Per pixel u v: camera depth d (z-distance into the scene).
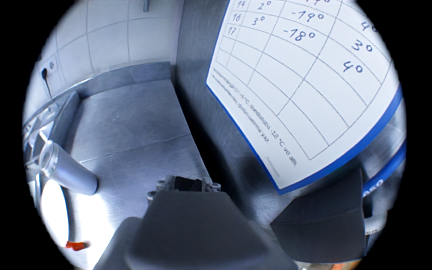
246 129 0.137
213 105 0.236
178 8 0.264
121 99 0.343
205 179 0.153
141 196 0.191
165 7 0.238
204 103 0.275
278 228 0.071
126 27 0.227
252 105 0.120
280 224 0.070
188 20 0.247
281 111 0.090
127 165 0.220
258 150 0.126
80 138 0.199
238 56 0.117
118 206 0.157
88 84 0.265
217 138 0.254
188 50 0.297
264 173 0.146
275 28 0.065
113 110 0.302
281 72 0.079
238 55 0.116
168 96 0.410
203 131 0.323
